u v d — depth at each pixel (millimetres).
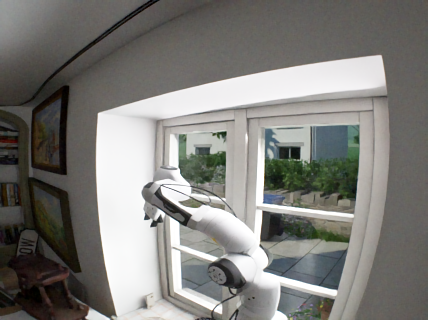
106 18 612
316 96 649
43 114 1541
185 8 587
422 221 304
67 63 961
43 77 1117
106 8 553
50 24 595
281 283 796
